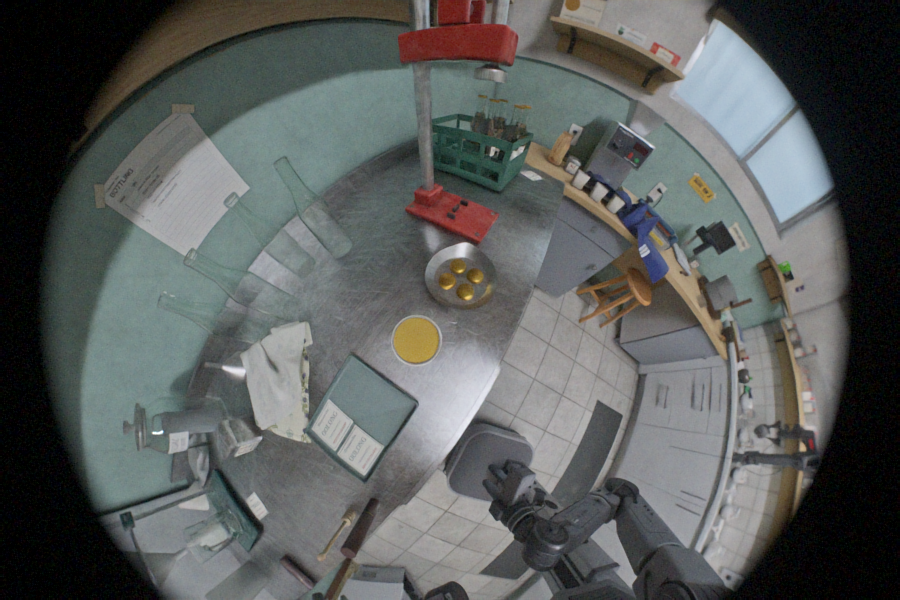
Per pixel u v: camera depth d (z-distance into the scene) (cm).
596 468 72.6
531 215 38.6
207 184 9.6
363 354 25.9
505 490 21.8
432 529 61.6
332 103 19.4
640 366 100.6
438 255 31.2
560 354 109.9
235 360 20.8
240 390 20.8
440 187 34.3
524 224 37.1
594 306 124.5
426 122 19.4
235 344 24.4
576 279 91.0
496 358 26.1
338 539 11.6
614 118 33.7
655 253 42.3
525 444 67.7
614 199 44.0
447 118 38.2
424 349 23.3
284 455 17.5
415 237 34.6
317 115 19.1
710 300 31.1
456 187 41.9
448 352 26.4
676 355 60.1
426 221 36.4
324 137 24.4
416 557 48.4
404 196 40.1
